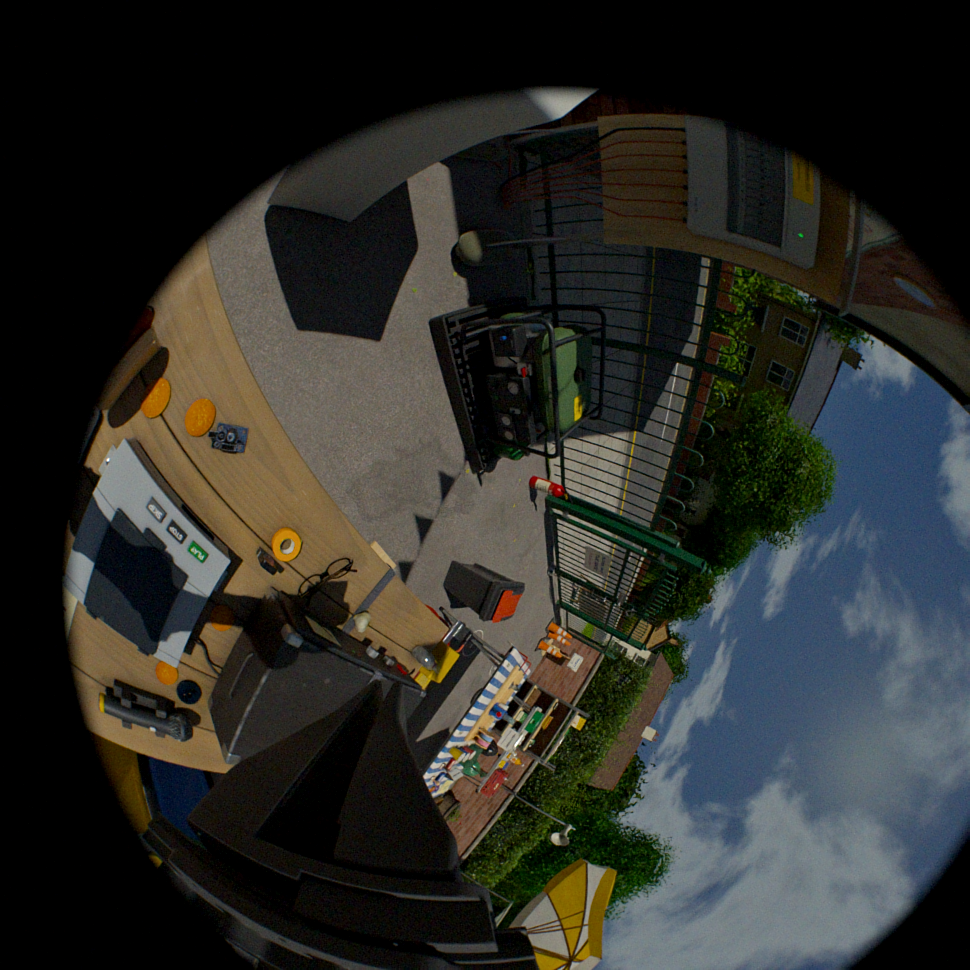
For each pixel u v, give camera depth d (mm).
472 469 1661
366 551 499
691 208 261
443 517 1642
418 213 350
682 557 2276
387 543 1337
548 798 4545
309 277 293
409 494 1326
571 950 833
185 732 119
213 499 178
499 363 1096
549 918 1337
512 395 1111
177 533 115
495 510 2098
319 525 377
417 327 815
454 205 401
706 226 306
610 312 1897
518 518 2457
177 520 113
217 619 224
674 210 329
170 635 118
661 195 280
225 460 176
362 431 913
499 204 509
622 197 347
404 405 1023
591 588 3541
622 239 547
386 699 76
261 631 270
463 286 821
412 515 1413
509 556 2633
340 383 703
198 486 147
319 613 438
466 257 647
